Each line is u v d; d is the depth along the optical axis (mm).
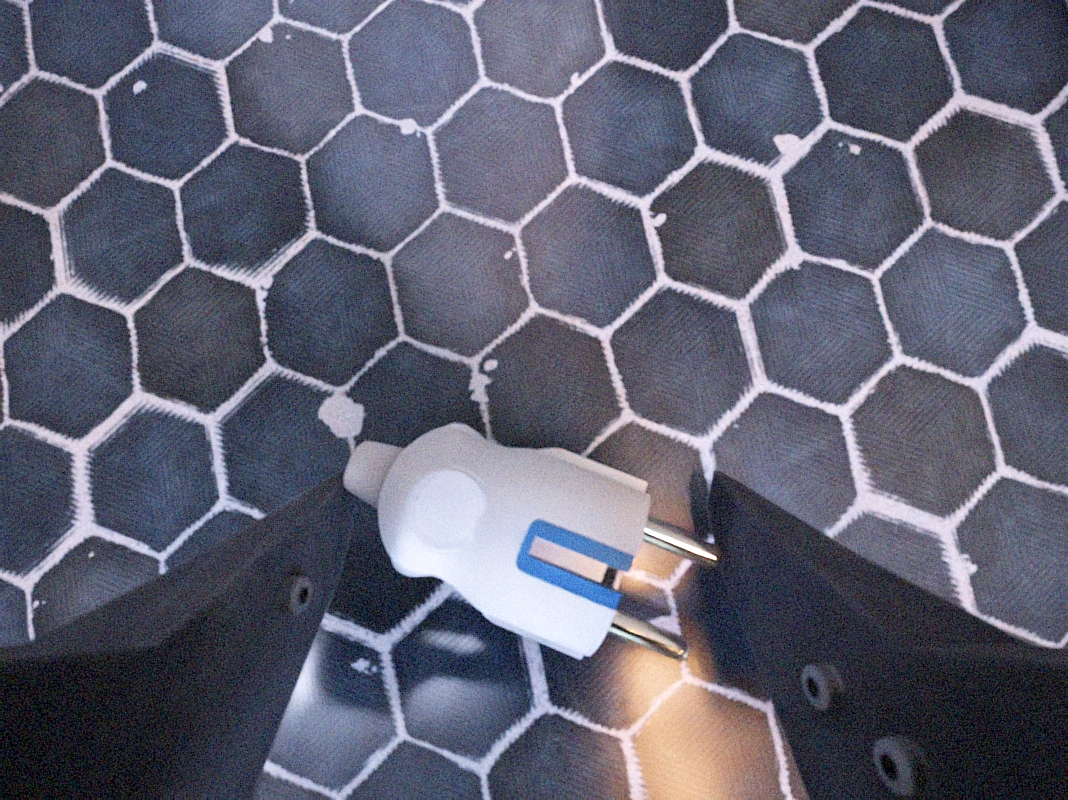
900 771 68
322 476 138
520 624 108
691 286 140
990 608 130
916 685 69
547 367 139
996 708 58
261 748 94
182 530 138
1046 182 141
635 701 130
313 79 149
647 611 133
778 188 143
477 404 139
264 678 93
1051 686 53
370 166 146
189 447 140
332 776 131
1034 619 130
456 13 150
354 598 135
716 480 122
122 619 75
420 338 141
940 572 131
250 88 150
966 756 62
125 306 144
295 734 132
